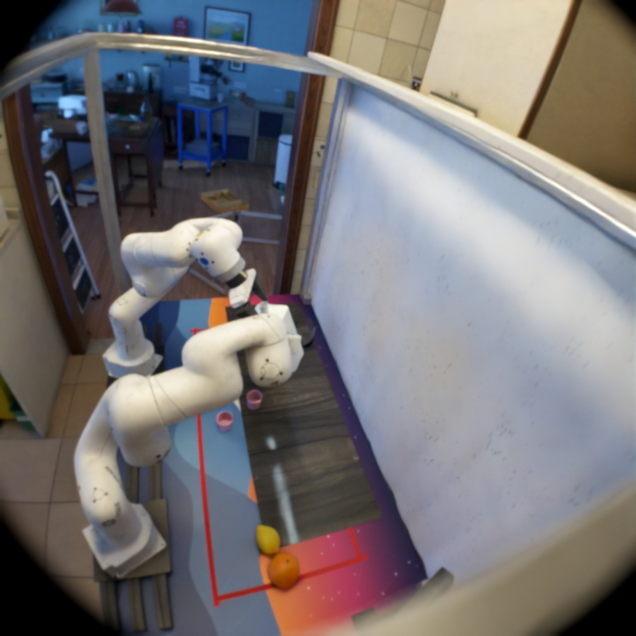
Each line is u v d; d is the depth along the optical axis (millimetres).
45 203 1442
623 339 423
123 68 4007
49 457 1471
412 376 889
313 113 1480
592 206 414
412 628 51
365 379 1142
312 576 803
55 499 1341
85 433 616
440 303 774
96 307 2260
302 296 1617
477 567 681
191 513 858
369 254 1078
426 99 549
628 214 281
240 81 4529
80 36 721
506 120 670
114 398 474
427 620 53
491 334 644
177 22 3836
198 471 948
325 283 1443
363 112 1053
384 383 1021
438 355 785
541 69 580
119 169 3971
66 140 2768
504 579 60
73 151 3629
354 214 1159
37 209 1381
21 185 1297
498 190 607
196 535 820
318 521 910
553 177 347
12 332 1303
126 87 4003
